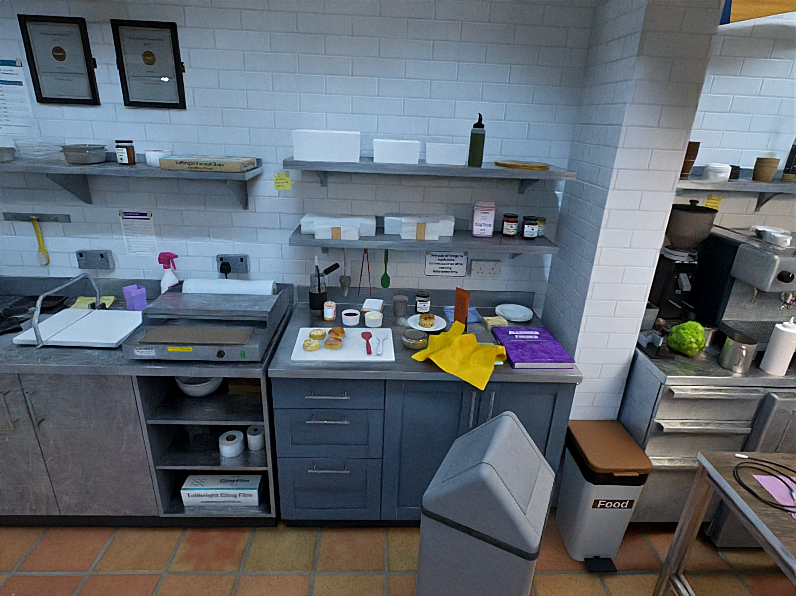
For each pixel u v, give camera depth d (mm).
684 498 1976
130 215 2084
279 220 2119
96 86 1880
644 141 1627
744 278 1871
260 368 1668
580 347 1929
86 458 1822
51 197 2047
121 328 1854
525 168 1809
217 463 1889
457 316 2021
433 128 1993
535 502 1394
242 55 1865
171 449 1954
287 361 1722
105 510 1924
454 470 1441
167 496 1977
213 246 2154
